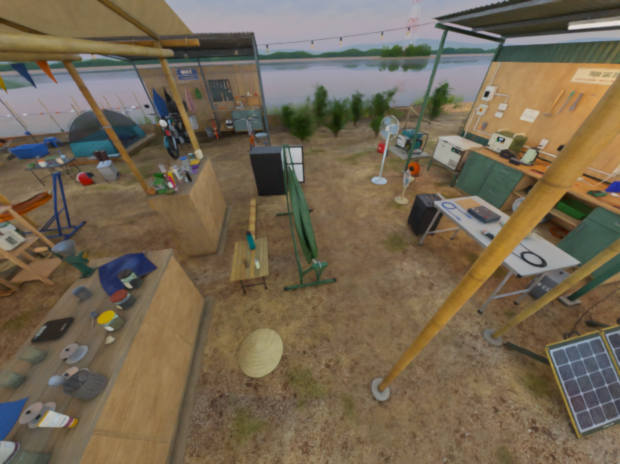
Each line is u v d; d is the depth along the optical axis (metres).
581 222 2.388
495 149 3.376
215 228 2.990
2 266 2.663
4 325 2.168
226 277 2.591
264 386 1.713
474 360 1.816
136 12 1.896
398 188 4.210
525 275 1.650
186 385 1.714
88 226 3.490
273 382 1.733
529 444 1.410
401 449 1.414
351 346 1.935
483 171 3.465
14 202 4.197
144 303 1.395
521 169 2.896
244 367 1.798
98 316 1.330
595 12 2.058
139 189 4.477
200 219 2.502
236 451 1.427
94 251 3.013
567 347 1.563
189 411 1.596
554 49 2.856
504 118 3.554
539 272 1.668
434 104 7.286
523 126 3.299
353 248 2.925
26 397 1.004
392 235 3.115
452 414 1.545
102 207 3.949
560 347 1.558
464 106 9.658
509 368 1.760
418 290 2.376
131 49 1.717
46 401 0.992
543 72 2.957
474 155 3.582
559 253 1.804
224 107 7.293
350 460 1.381
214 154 6.039
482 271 0.598
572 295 2.164
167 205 2.302
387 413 1.561
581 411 1.458
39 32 2.062
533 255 1.794
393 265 2.669
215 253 2.912
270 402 1.631
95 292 1.472
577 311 2.127
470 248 2.865
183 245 2.706
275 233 3.221
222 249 2.972
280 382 1.732
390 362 1.824
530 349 1.868
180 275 1.873
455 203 2.452
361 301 2.289
